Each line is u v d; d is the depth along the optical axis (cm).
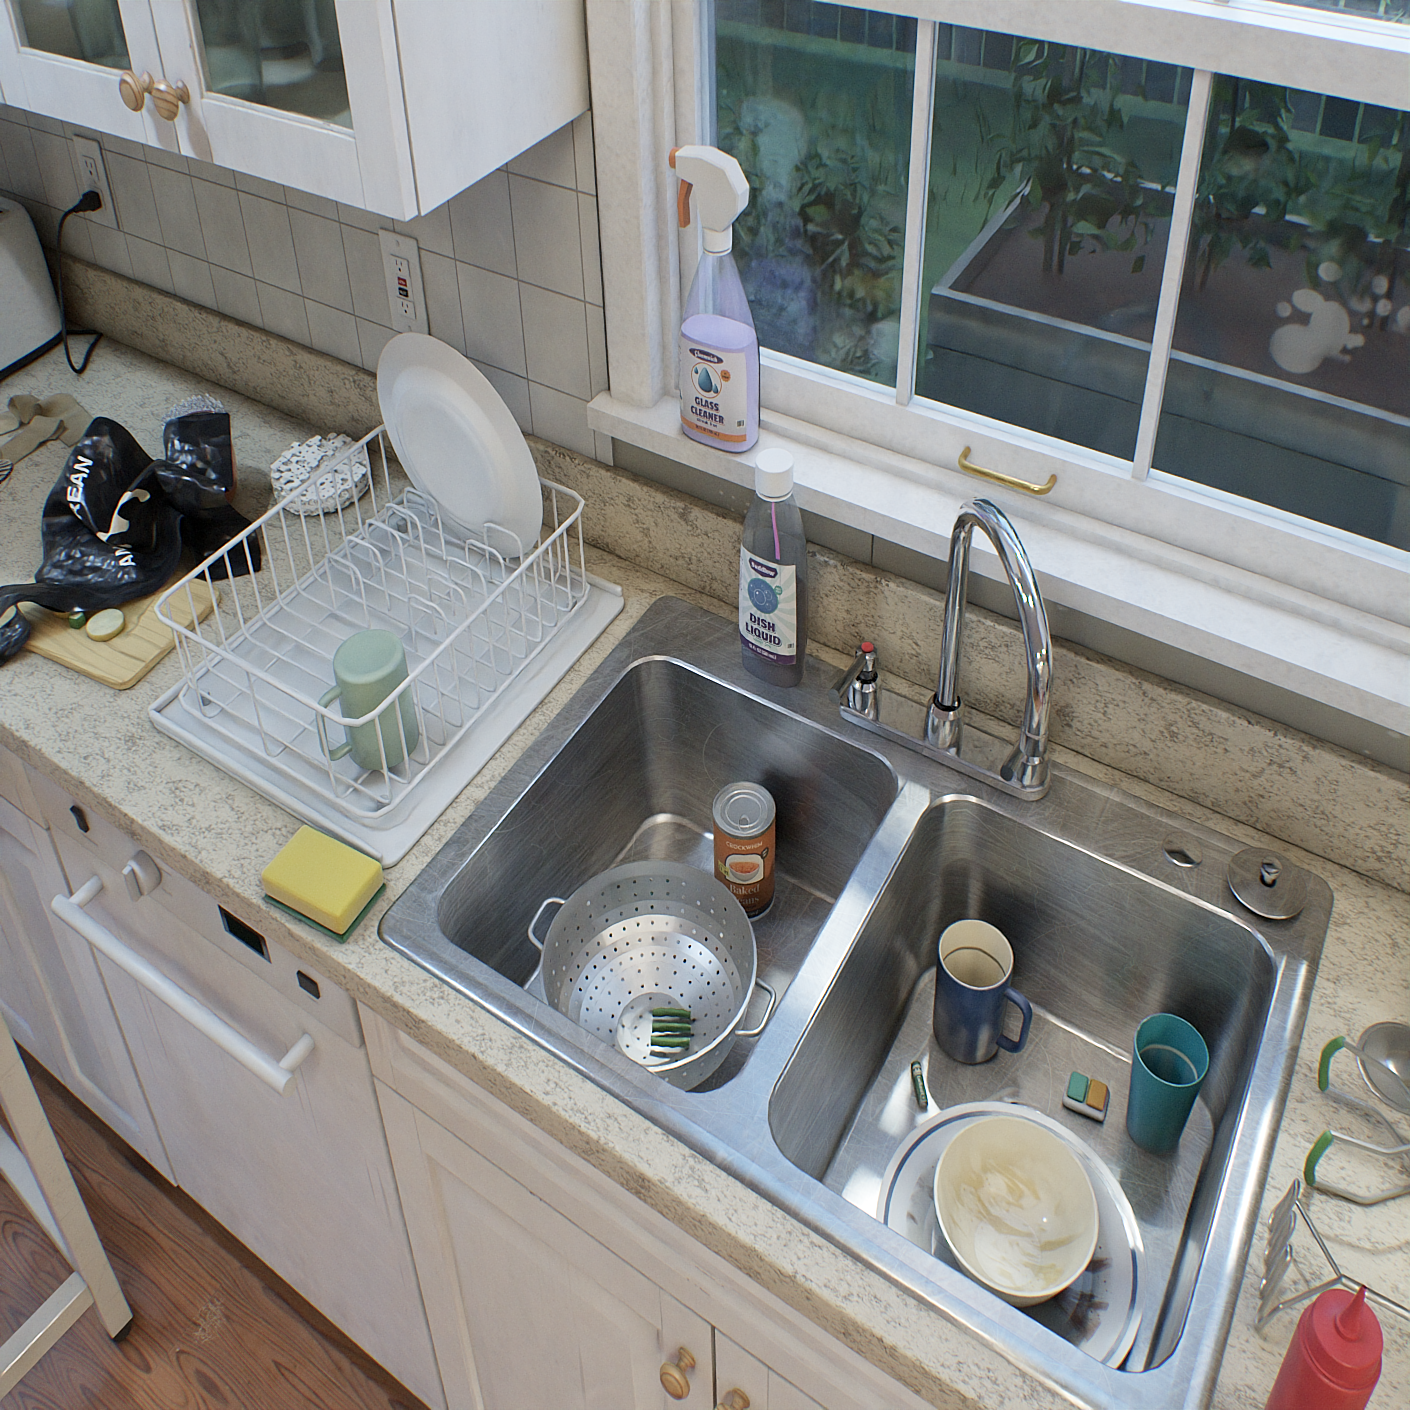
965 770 137.9
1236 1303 98.0
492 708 148.4
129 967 152.7
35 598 157.6
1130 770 137.2
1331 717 123.6
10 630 161.1
